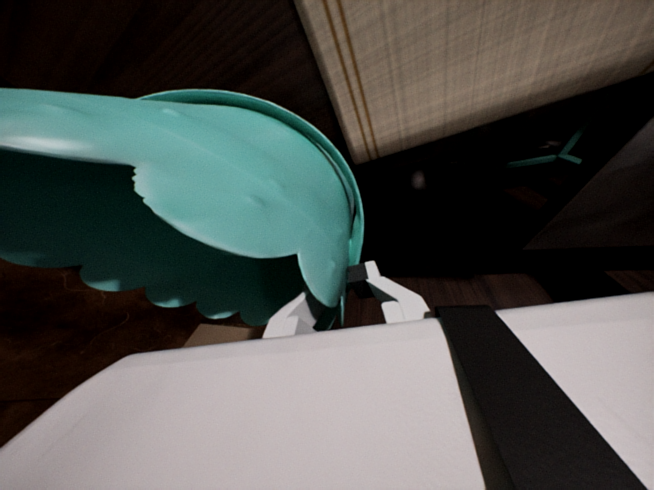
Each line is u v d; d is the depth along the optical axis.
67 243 0.114
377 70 0.141
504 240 0.552
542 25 0.114
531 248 0.349
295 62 0.144
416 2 0.113
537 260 0.472
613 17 0.107
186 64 0.155
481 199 0.495
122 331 0.569
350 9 0.119
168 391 0.050
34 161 0.082
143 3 0.130
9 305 0.418
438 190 0.903
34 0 0.136
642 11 0.104
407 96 0.151
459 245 0.597
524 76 0.131
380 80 0.146
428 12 0.116
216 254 0.195
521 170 0.771
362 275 0.080
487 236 0.586
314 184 0.081
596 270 0.409
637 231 0.282
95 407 0.054
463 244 0.595
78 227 0.116
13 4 0.139
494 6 0.110
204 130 0.055
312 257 0.059
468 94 0.144
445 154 0.759
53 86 0.185
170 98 0.091
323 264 0.064
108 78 0.172
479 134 0.682
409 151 0.769
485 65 0.131
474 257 0.543
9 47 0.162
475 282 0.484
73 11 0.138
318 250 0.064
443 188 0.895
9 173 0.079
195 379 0.051
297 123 0.100
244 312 0.172
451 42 0.124
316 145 0.107
